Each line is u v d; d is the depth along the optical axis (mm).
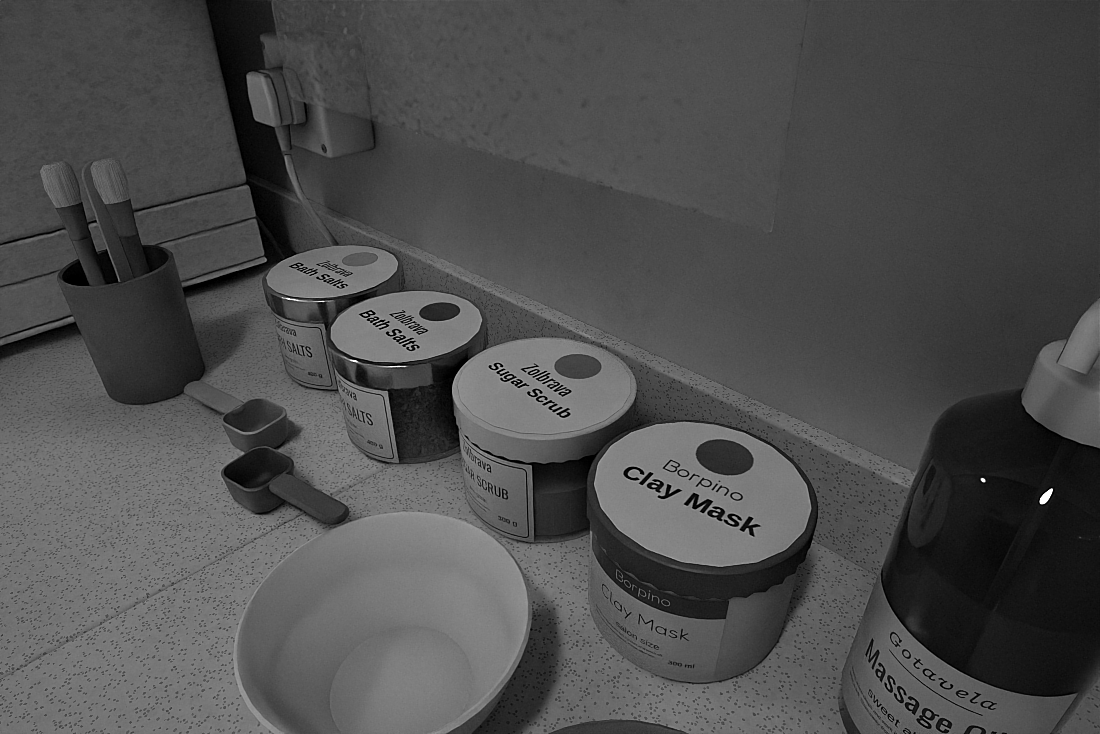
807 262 319
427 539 313
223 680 296
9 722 279
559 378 364
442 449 430
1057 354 189
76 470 415
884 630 239
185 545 363
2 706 285
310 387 490
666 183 358
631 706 286
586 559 354
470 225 493
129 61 509
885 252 291
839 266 308
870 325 309
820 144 293
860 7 261
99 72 498
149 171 547
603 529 277
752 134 314
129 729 277
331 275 476
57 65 479
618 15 339
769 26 289
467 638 305
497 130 434
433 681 292
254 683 248
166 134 546
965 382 288
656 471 301
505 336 490
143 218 557
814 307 325
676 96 334
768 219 325
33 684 294
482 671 288
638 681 296
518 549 360
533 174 427
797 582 340
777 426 350
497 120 431
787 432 347
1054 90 229
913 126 265
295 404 473
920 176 270
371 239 575
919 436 312
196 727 278
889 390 314
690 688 293
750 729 277
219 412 465
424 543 314
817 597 332
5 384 496
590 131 381
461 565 310
